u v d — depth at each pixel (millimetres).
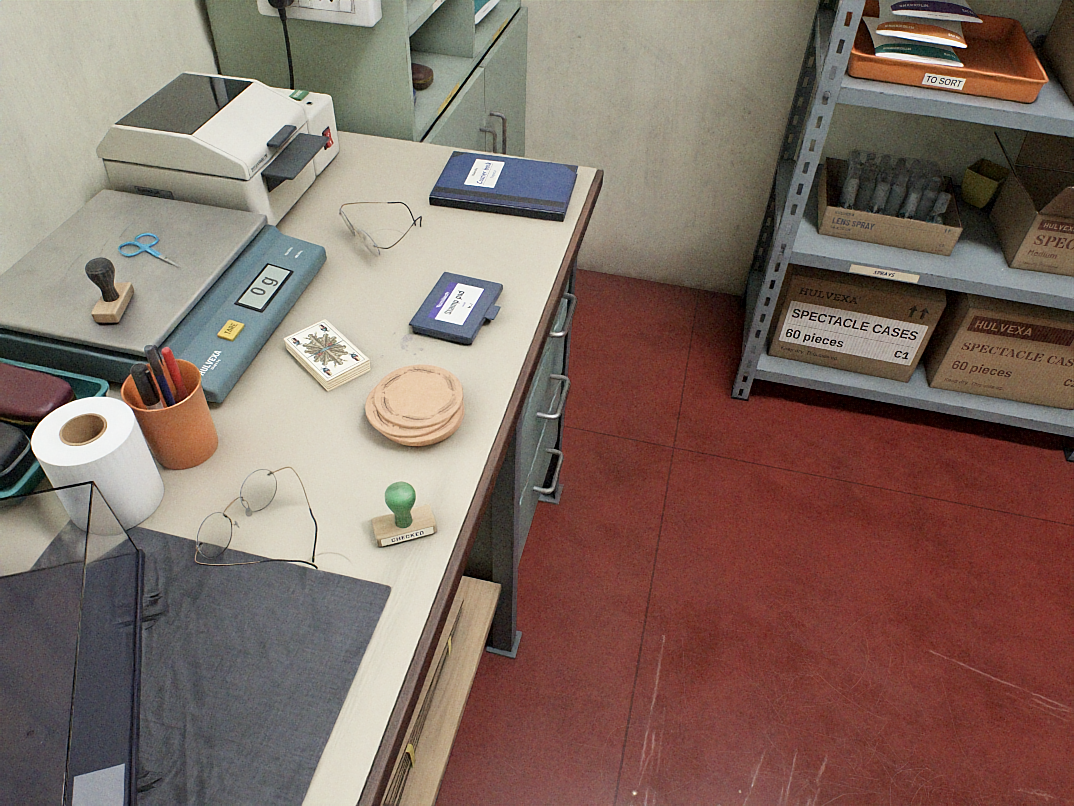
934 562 1799
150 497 807
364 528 815
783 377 2069
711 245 2373
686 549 1804
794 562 1788
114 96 1198
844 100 1562
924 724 1532
